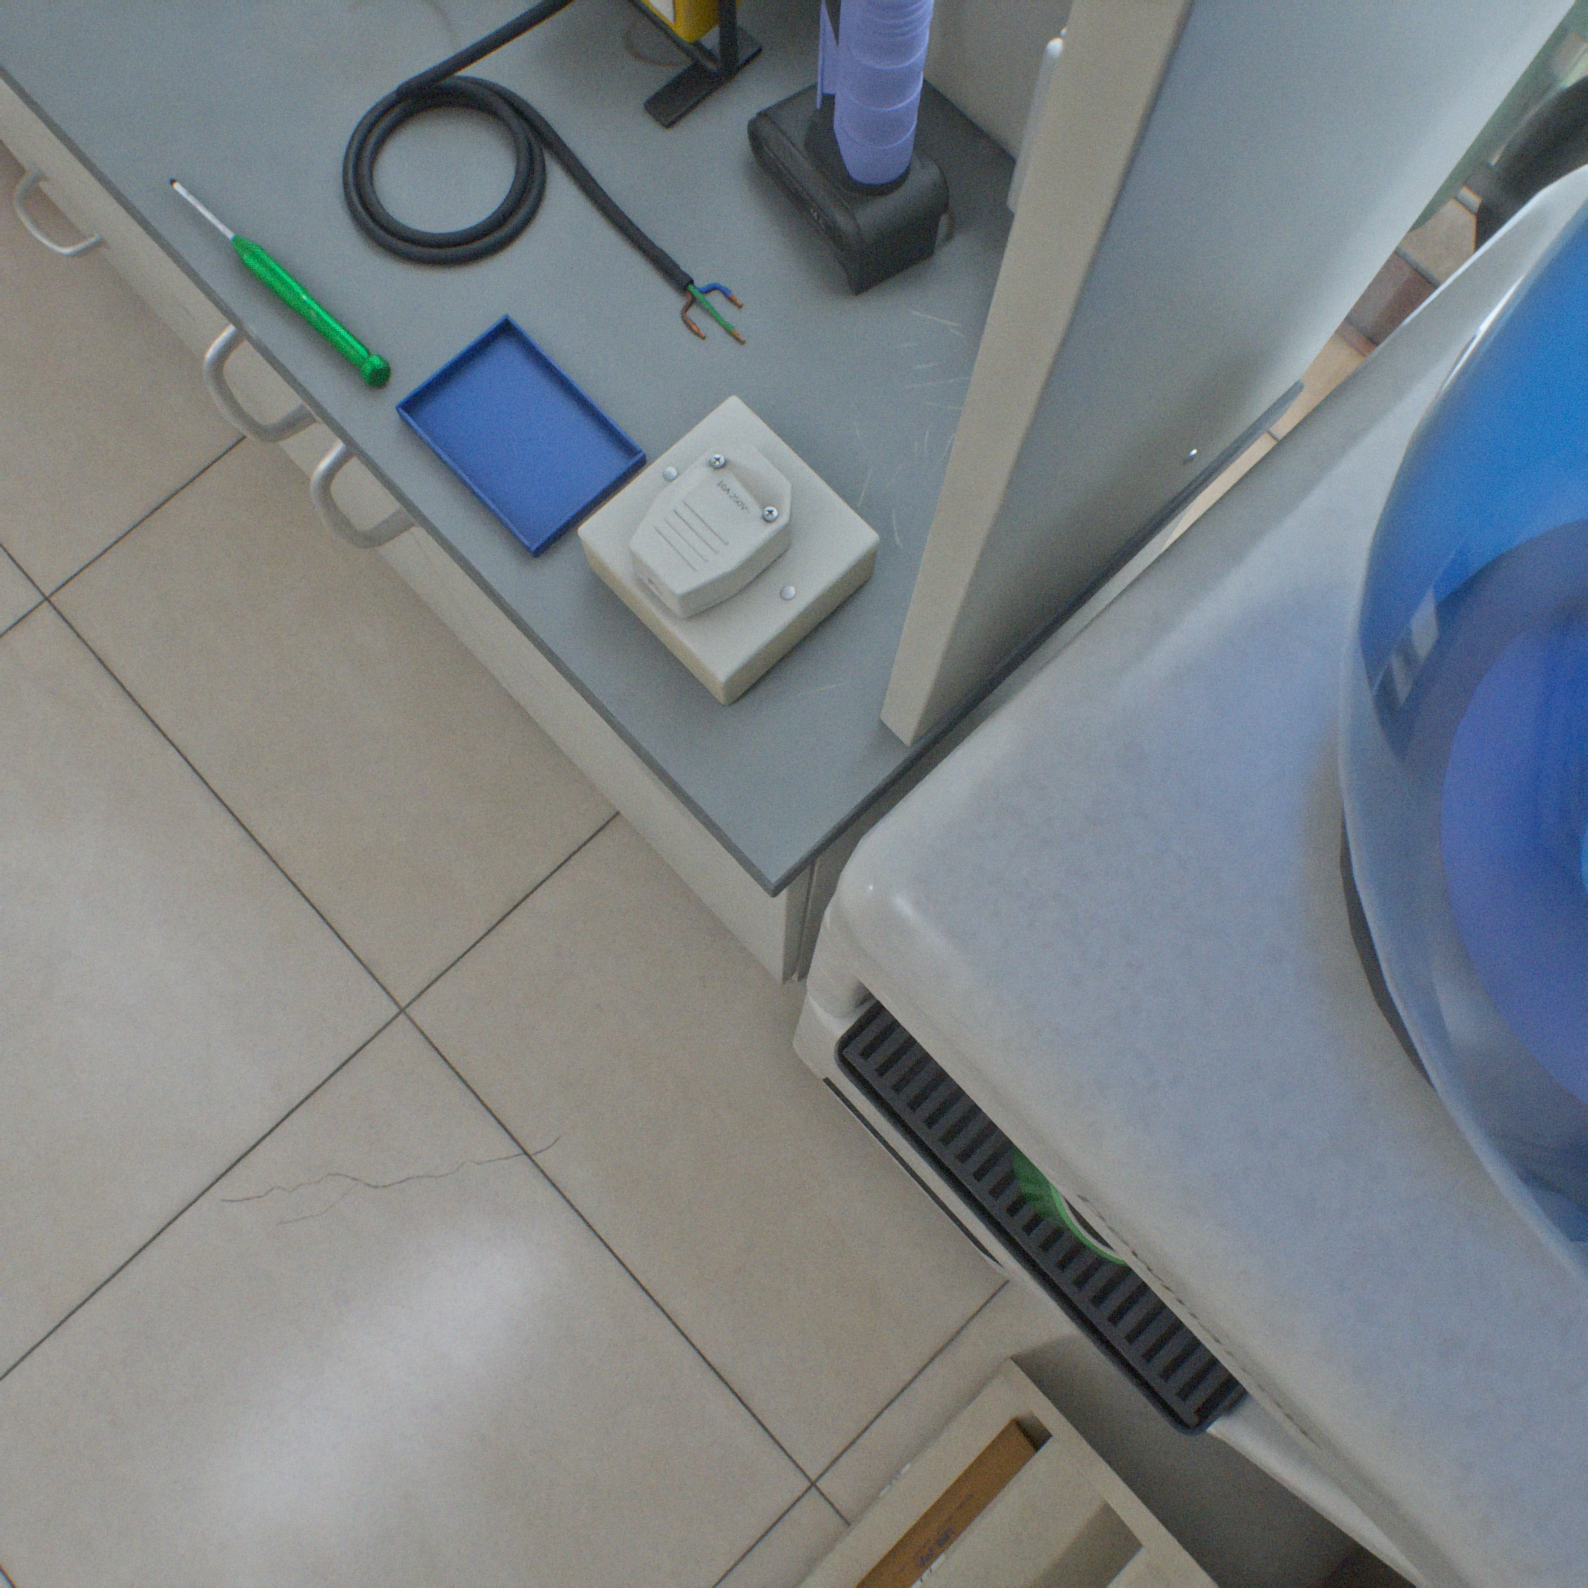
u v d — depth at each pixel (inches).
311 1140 49.89
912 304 22.14
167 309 46.47
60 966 51.27
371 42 23.22
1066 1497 37.72
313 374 21.86
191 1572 46.75
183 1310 48.61
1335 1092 12.48
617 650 20.85
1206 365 14.50
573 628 20.93
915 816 13.23
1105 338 10.33
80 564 54.78
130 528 55.13
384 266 22.29
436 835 52.37
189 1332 48.45
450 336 22.01
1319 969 12.72
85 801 52.65
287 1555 46.87
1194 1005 12.65
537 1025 50.80
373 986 51.11
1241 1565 46.84
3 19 23.32
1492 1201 12.27
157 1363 48.22
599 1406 47.92
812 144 20.98
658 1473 47.45
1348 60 9.47
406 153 22.75
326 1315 48.57
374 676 53.76
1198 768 13.14
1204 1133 12.40
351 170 22.42
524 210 22.23
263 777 52.87
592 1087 50.31
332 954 51.37
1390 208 15.66
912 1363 48.24
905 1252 49.06
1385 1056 12.55
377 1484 47.37
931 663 16.76
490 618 33.86
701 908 51.76
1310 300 16.44
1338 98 10.06
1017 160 20.45
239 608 54.38
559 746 49.12
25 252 57.85
